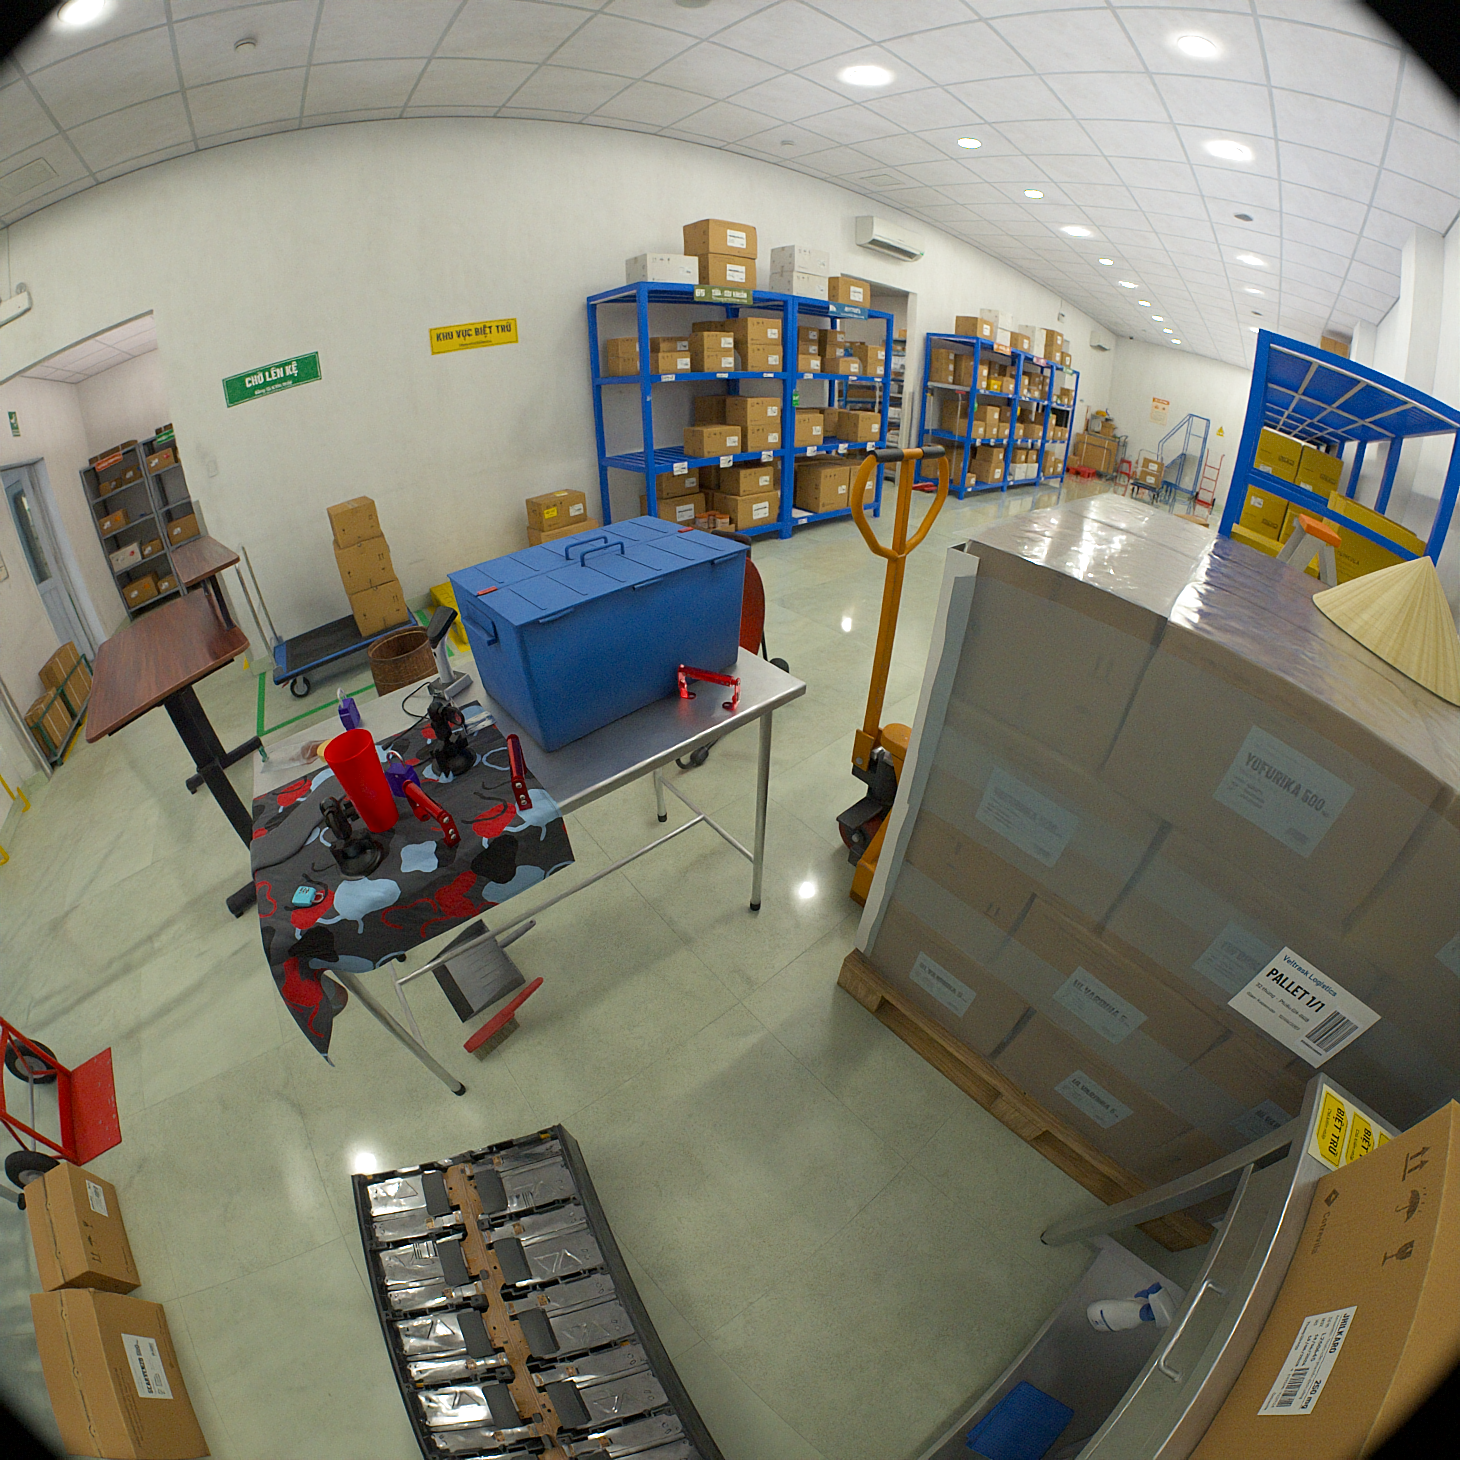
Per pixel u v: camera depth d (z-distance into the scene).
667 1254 0.865
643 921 1.598
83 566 3.222
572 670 0.930
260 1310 0.565
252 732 2.403
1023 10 0.803
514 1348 0.594
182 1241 0.621
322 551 2.905
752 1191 0.982
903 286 4.736
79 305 1.137
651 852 1.816
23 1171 0.436
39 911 1.296
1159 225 2.587
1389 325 1.588
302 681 2.612
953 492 6.282
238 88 0.805
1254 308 3.438
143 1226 0.599
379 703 1.137
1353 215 0.892
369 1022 1.270
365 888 0.726
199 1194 0.745
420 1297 0.645
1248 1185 0.348
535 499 3.427
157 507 4.017
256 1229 0.731
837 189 3.658
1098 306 6.572
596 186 2.669
